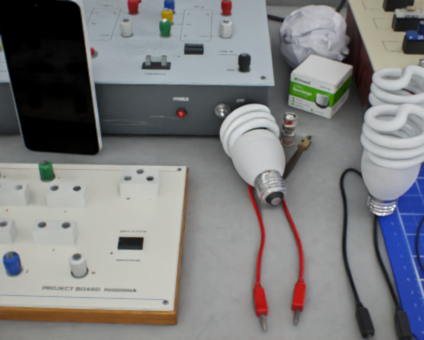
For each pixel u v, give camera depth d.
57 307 0.445
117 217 0.518
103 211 0.524
